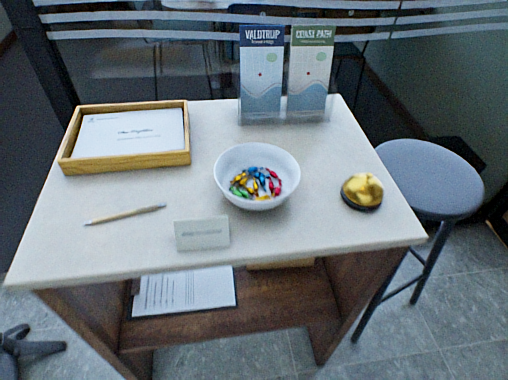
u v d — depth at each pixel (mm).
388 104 2584
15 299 1372
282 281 1003
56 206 598
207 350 1265
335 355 1272
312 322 919
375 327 1355
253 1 1942
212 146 738
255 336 1309
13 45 3038
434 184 914
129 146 689
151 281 980
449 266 1574
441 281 1516
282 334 1319
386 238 579
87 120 747
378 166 713
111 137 708
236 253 545
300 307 948
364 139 779
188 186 648
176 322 903
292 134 781
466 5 1788
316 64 762
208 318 914
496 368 1264
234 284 986
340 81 2814
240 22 1806
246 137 766
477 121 1778
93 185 639
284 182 640
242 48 722
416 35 2221
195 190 641
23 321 1311
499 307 1438
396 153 1002
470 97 1812
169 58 2986
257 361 1245
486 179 1751
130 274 523
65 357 1226
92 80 2655
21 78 2630
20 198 1757
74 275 505
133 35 3309
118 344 858
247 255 543
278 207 619
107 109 771
